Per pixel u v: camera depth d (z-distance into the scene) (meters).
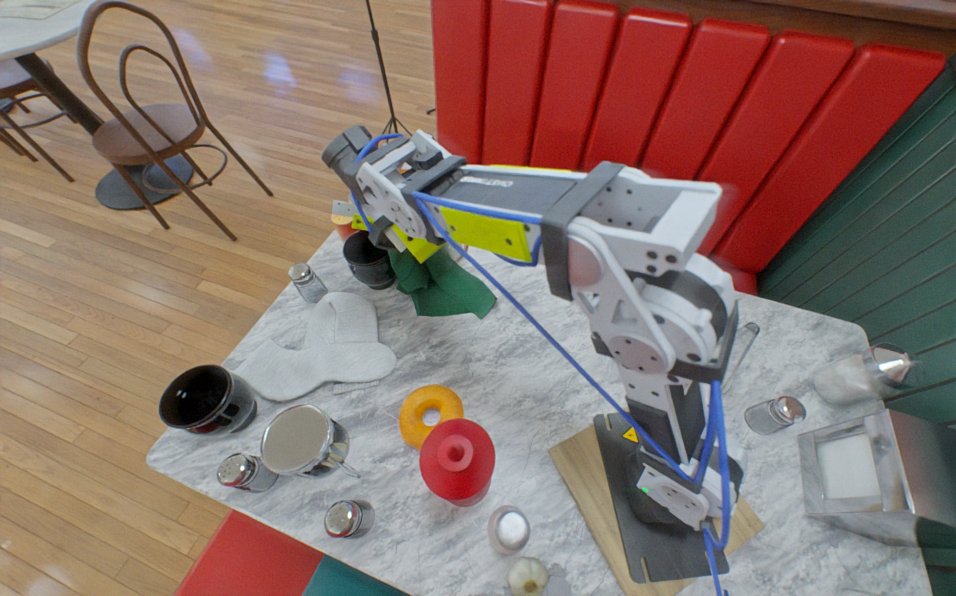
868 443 0.450
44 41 1.259
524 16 0.833
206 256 1.688
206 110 2.372
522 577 0.425
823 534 0.487
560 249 0.215
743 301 0.698
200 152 2.125
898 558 0.474
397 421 0.559
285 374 0.583
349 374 0.582
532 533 0.481
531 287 0.706
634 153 0.965
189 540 1.080
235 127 2.272
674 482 0.357
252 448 0.533
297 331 0.642
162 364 1.387
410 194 0.297
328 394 0.580
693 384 0.316
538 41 0.860
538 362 0.618
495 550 0.470
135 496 1.140
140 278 1.610
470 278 0.697
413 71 2.725
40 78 1.485
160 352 1.415
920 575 0.464
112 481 1.162
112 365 1.382
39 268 1.630
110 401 1.304
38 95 1.937
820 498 0.484
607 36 0.810
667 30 0.766
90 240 1.728
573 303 0.687
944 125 0.691
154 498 1.138
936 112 0.717
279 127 2.281
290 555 0.695
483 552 0.468
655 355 0.231
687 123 0.874
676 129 0.891
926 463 0.400
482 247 0.286
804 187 0.887
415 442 0.510
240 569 0.682
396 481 0.512
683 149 0.918
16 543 1.067
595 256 0.205
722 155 0.898
